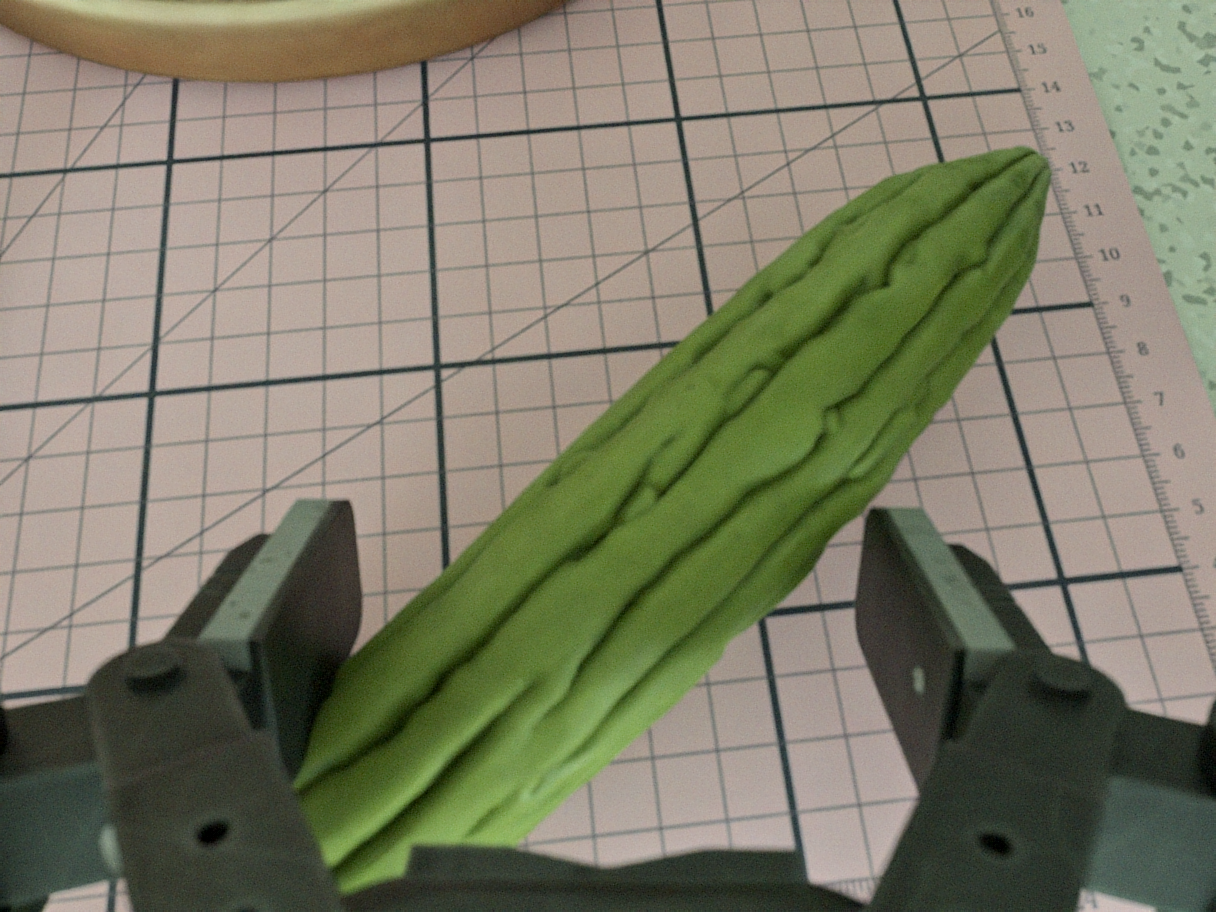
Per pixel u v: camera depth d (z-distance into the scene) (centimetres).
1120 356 17.4
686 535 12.2
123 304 17.7
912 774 11.5
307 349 17.4
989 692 9.3
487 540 13.0
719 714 15.0
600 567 12.0
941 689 10.5
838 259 14.0
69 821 9.1
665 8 20.5
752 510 12.5
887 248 14.2
